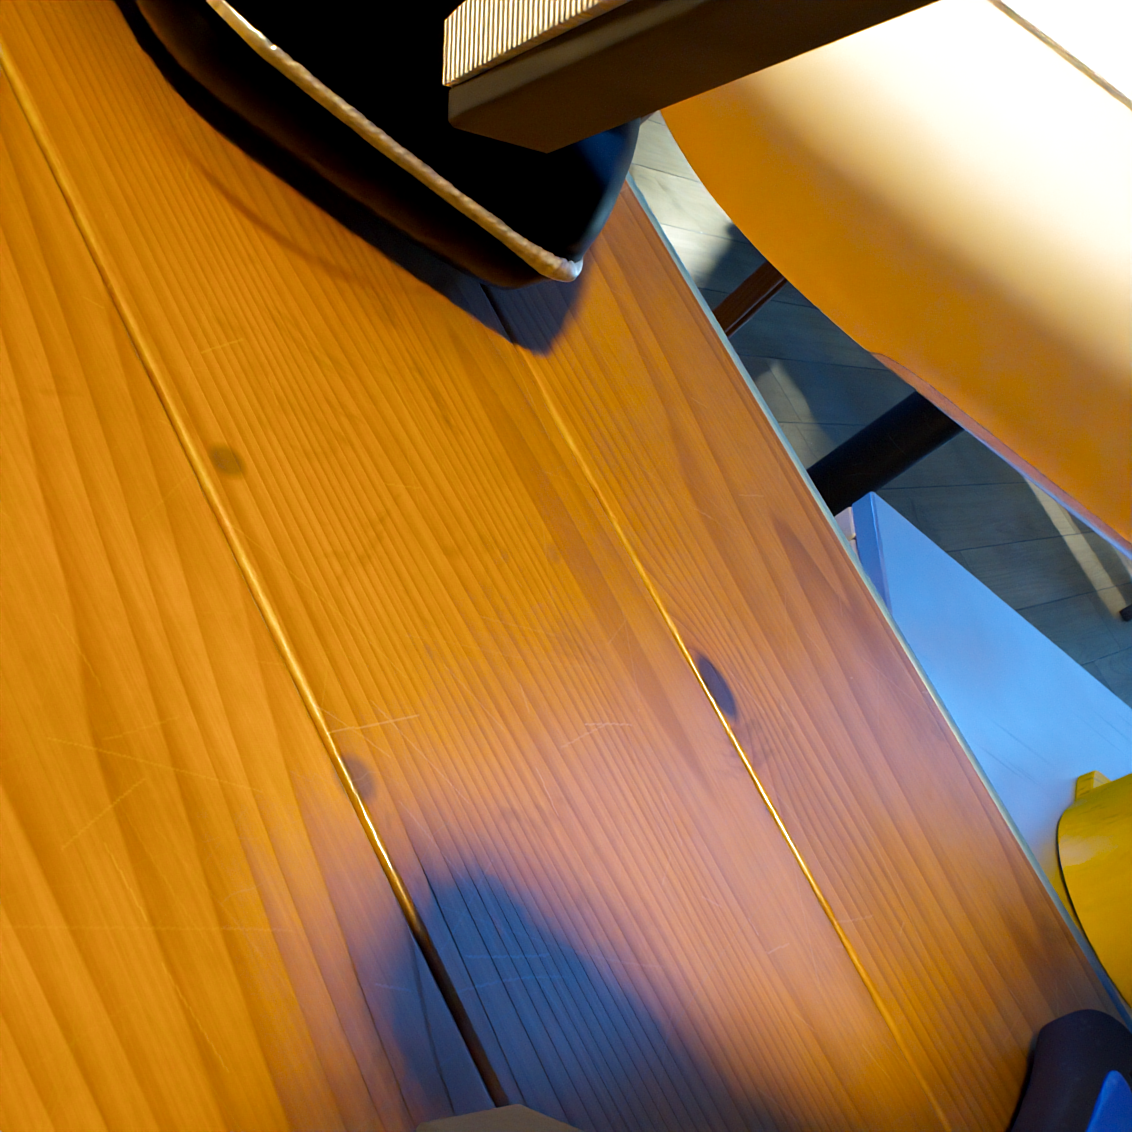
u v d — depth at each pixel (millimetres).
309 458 345
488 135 74
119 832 255
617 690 382
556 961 313
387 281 409
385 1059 269
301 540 328
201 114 389
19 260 313
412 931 292
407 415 382
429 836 307
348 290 393
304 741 296
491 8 69
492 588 368
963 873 460
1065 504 97
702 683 414
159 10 367
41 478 285
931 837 458
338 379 369
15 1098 219
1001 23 74
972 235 77
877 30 76
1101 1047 409
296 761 292
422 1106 269
